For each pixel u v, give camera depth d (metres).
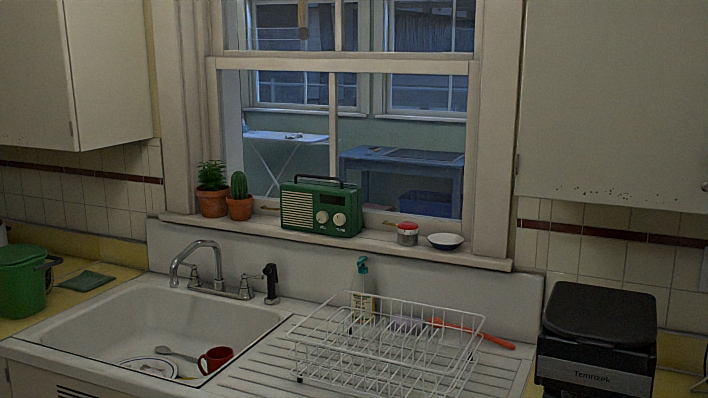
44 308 1.919
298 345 1.707
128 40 1.961
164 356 2.014
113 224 2.276
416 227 1.783
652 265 1.541
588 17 1.178
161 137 2.099
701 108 1.136
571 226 1.600
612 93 1.192
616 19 1.159
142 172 2.160
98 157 2.229
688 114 1.147
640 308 1.144
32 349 1.671
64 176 2.324
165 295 2.087
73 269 2.251
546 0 1.201
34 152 2.360
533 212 1.632
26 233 2.471
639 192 1.213
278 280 2.001
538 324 1.678
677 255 1.511
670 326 1.556
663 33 1.133
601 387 1.053
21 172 2.417
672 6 1.118
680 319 1.543
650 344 1.048
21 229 2.477
